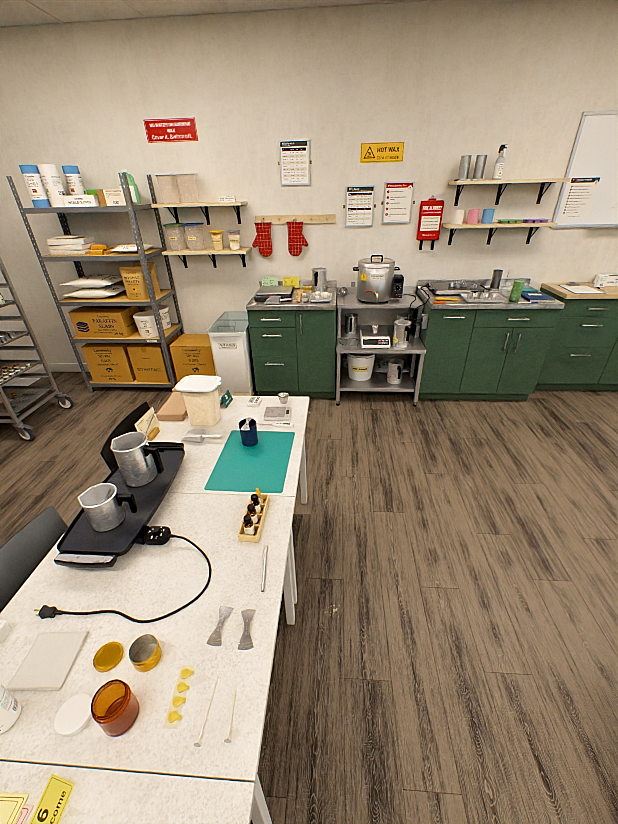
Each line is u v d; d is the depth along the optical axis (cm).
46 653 88.6
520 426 298.2
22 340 377.0
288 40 259.2
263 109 280.3
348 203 308.3
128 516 119.6
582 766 123.9
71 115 290.2
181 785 68.7
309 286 341.0
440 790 119.8
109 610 97.3
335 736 132.2
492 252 321.6
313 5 247.1
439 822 113.7
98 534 113.5
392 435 291.7
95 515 110.4
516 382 318.2
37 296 370.1
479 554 195.9
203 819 65.0
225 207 317.0
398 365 322.9
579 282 329.0
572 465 255.6
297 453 154.5
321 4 246.1
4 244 345.6
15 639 92.2
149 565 109.6
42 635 92.0
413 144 285.4
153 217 324.9
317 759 127.0
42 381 392.4
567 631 161.2
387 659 153.4
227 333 306.4
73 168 292.0
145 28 260.9
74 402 350.8
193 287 355.0
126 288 314.9
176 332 358.9
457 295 308.0
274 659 154.4
